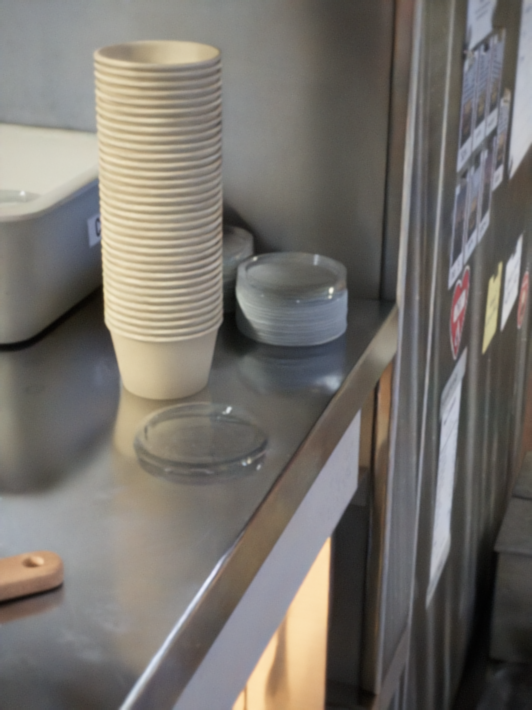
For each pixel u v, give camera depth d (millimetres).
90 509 560
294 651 824
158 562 523
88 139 807
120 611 491
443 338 1000
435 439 1035
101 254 791
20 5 812
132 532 543
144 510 560
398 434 850
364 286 809
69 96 825
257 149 797
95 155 809
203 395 667
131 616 488
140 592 503
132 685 451
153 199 610
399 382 827
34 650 468
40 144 819
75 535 541
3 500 566
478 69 976
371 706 913
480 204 1085
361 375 717
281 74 773
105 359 707
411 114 748
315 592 800
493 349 1313
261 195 808
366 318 767
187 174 609
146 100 591
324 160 785
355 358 713
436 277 931
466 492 1271
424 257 848
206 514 558
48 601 497
